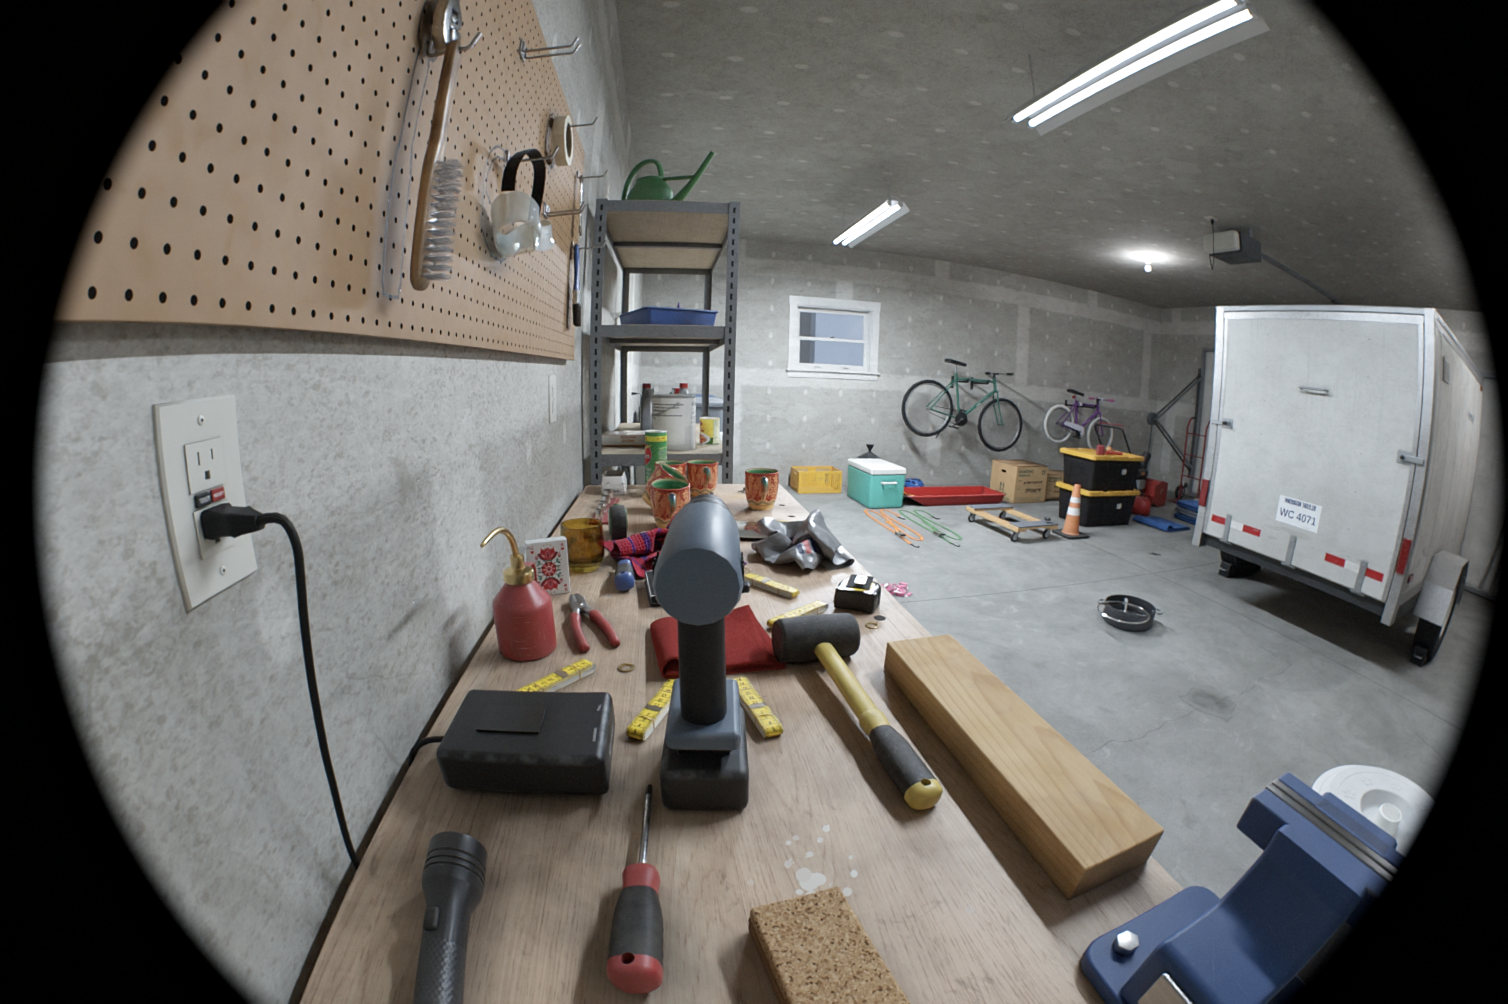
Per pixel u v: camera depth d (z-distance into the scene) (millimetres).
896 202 3228
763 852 357
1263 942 142
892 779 428
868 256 5780
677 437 1861
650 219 1820
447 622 604
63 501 99
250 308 220
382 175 349
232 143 163
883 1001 207
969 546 4053
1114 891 280
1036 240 4540
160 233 131
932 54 1814
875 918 293
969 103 2214
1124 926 236
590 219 1679
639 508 1397
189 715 171
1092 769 379
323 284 298
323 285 298
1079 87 1467
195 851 139
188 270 159
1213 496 2740
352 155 295
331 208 287
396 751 423
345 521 382
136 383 147
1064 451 4847
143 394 153
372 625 417
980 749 426
